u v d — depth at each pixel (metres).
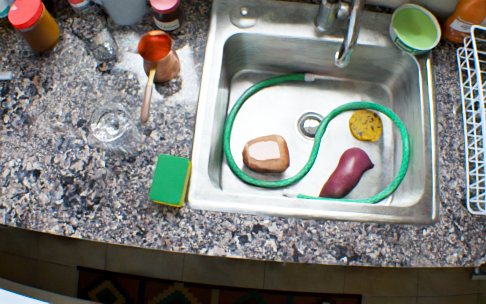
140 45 0.877
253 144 1.017
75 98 0.937
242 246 0.853
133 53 0.966
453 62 0.967
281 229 0.862
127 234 0.858
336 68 1.088
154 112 0.928
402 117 1.045
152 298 1.677
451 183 0.887
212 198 0.876
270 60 1.084
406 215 0.867
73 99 0.936
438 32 0.943
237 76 1.135
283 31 0.979
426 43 0.942
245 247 0.853
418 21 0.962
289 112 1.109
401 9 0.967
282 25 0.983
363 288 1.694
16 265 1.702
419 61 0.963
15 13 0.834
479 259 0.841
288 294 1.688
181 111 0.928
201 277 1.707
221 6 0.997
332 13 0.907
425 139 0.911
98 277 1.697
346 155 1.014
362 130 1.086
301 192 1.054
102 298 1.672
